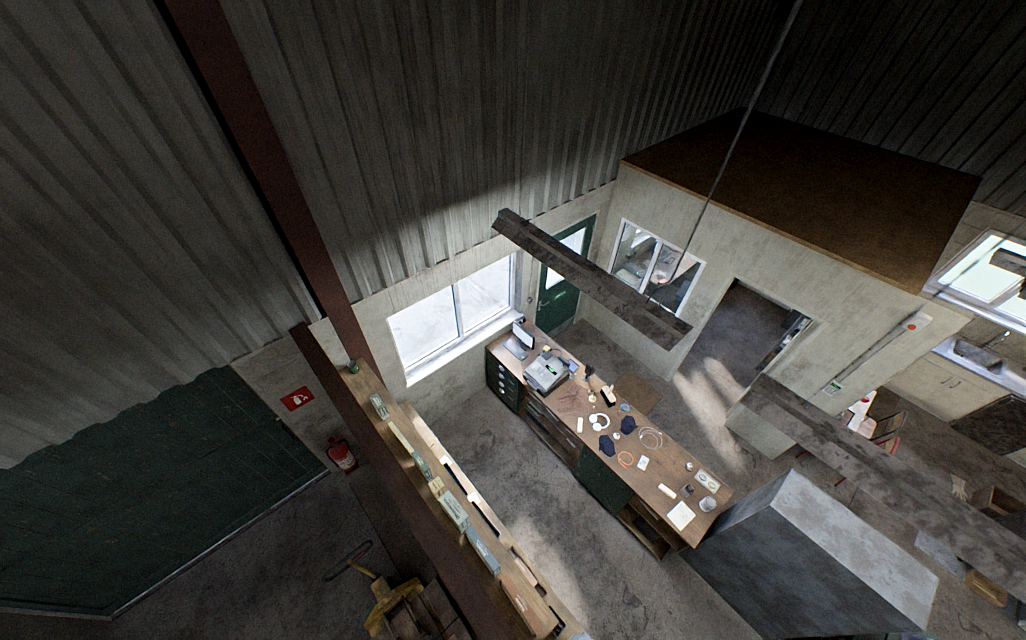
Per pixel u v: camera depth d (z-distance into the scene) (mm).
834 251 3063
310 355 2422
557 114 3085
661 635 3409
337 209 2303
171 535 3345
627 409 3885
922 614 2165
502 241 3564
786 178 3927
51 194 1487
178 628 3333
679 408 5008
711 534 3309
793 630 3016
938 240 3223
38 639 2724
